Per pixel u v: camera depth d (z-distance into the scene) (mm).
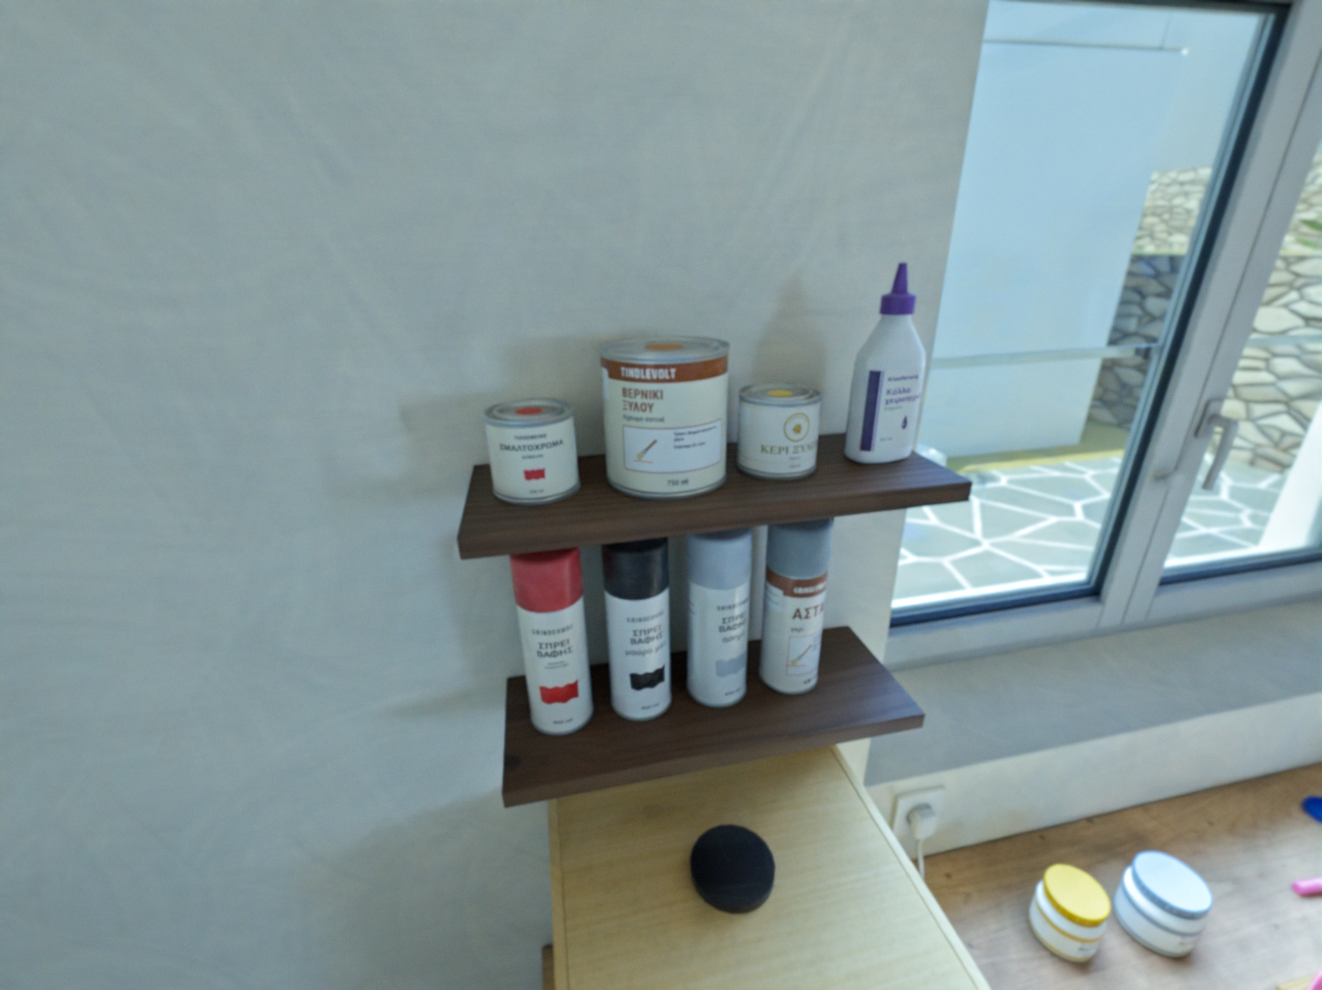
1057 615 1130
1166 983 809
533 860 798
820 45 496
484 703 682
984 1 509
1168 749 1018
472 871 782
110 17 400
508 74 458
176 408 499
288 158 450
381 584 599
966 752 944
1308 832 1008
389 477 559
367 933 785
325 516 561
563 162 489
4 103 406
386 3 427
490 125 469
